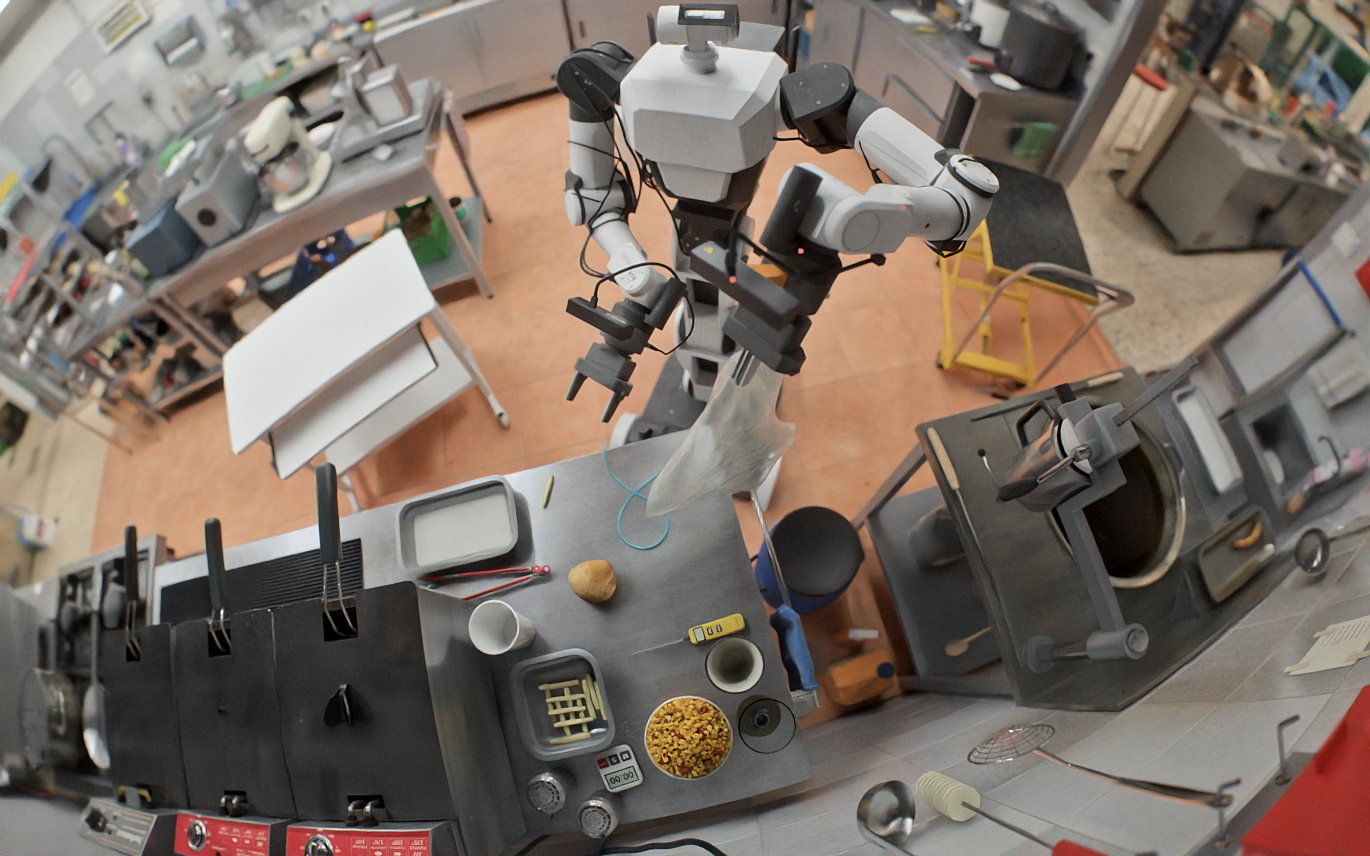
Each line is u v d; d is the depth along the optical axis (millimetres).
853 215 478
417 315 1346
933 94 1860
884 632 1673
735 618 870
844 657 1646
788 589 1377
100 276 1531
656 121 752
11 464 2113
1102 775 346
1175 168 2166
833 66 655
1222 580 748
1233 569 755
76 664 781
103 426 2176
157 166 2152
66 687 676
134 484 1981
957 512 1021
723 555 935
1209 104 1809
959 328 2177
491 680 831
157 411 2028
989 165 1755
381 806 563
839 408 2024
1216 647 569
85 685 775
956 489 1028
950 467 1040
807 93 682
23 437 2226
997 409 1117
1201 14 3585
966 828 466
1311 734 216
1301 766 191
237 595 894
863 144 686
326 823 507
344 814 527
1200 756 329
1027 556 974
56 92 1257
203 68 2036
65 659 752
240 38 1990
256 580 910
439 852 486
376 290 1402
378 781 552
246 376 1303
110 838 342
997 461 1064
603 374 923
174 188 1291
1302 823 113
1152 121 3262
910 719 1167
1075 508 715
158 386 2000
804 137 755
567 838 840
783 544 1409
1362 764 105
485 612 804
